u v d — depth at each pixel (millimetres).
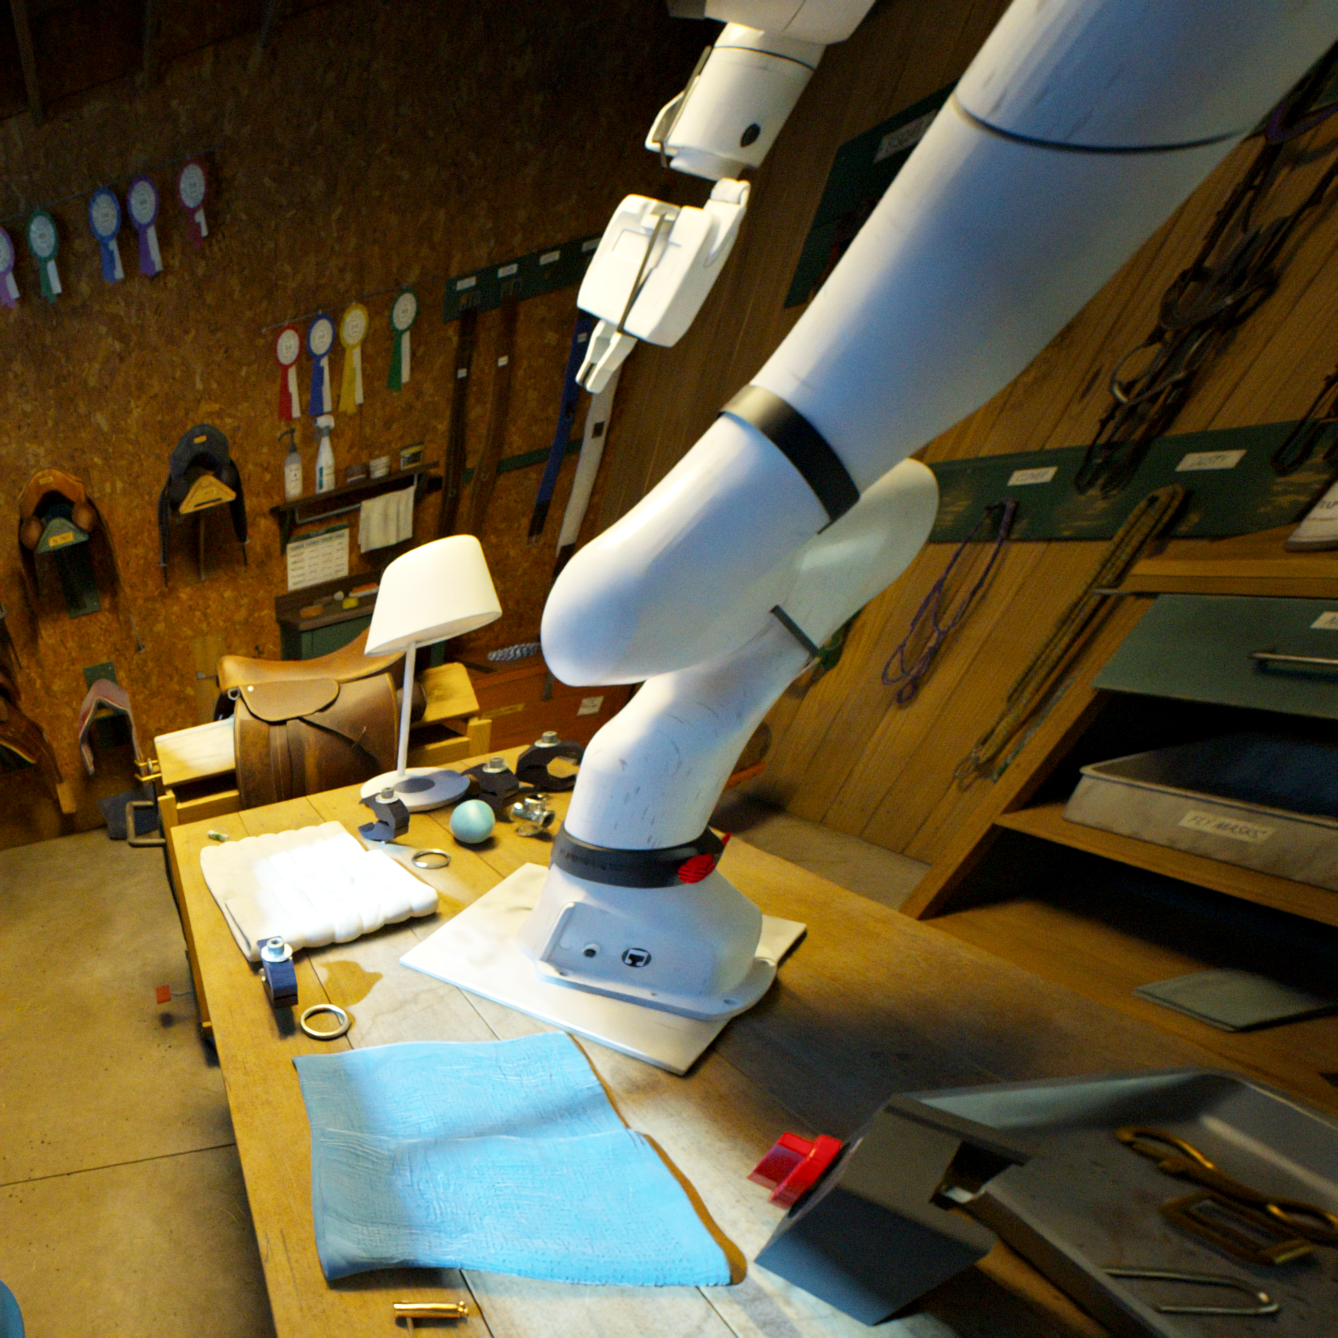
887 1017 501
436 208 2077
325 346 2252
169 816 1332
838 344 299
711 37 1887
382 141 1978
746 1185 422
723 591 373
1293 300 1072
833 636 1819
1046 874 1403
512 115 1960
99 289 2152
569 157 2023
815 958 568
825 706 1932
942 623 1617
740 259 1924
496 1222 430
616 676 428
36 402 2332
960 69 1399
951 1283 353
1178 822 1064
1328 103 1002
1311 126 987
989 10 1341
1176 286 1145
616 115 1973
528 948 641
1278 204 1069
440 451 2501
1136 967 1220
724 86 487
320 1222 464
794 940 580
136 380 2309
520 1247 406
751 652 428
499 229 2117
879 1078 461
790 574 380
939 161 257
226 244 2102
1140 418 1218
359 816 1035
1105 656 1080
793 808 2091
